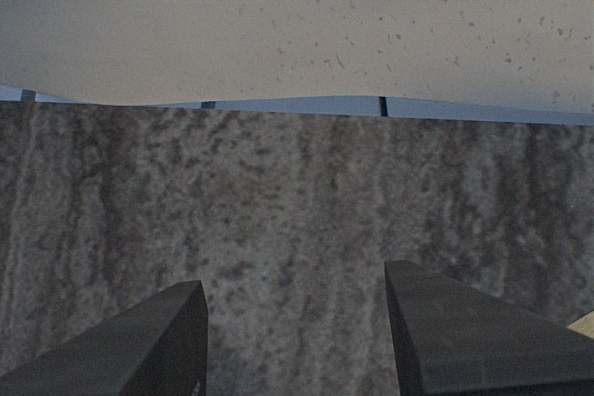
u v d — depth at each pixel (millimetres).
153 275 648
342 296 626
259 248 645
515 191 636
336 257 636
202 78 662
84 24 605
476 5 558
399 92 666
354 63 638
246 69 649
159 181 673
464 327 155
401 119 666
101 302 646
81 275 655
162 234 658
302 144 669
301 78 659
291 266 638
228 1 578
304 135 671
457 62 618
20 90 919
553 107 649
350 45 619
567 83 619
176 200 666
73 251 662
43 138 697
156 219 663
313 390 606
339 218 646
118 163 682
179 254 651
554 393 134
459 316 163
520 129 652
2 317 651
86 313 644
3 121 707
